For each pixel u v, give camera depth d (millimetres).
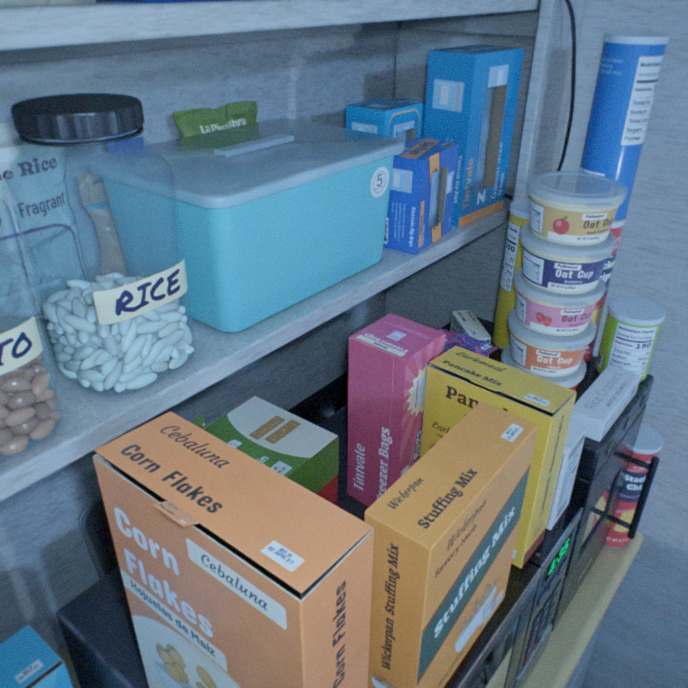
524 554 738
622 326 914
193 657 494
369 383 739
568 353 828
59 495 899
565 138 962
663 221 1002
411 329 747
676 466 1149
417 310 1356
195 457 456
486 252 1195
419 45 1119
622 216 884
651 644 1339
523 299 825
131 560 495
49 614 955
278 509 412
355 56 1083
